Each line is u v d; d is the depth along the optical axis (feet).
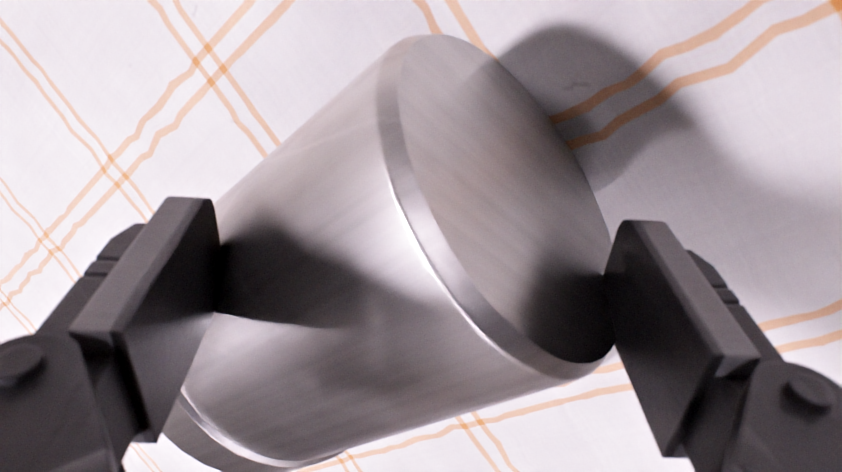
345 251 0.277
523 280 0.289
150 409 0.259
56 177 0.724
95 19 0.574
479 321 0.258
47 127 0.685
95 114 0.640
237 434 0.388
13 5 0.612
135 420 0.256
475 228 0.275
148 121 0.610
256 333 0.328
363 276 0.274
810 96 0.365
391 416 0.336
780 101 0.372
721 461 0.241
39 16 0.603
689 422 0.266
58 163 0.709
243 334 0.335
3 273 0.893
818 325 0.429
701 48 0.376
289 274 0.303
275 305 0.313
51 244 0.800
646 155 0.422
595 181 0.446
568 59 0.412
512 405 0.590
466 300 0.255
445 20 0.435
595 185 0.448
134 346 0.239
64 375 0.203
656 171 0.424
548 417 0.579
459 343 0.269
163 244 0.280
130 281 0.254
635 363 0.316
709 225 0.427
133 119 0.618
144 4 0.541
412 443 0.684
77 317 0.233
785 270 0.420
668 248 0.310
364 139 0.271
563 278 0.325
